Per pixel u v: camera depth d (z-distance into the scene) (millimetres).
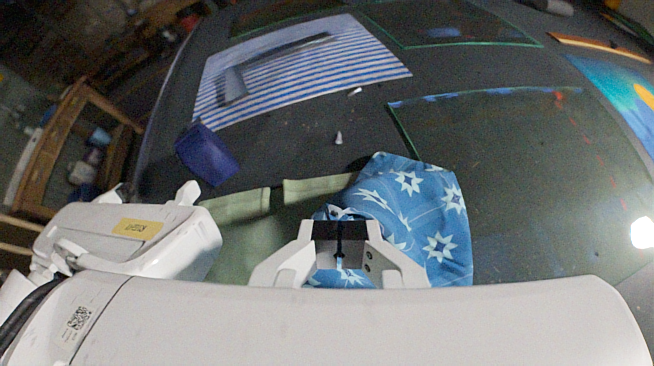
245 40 400
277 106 294
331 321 50
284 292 58
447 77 250
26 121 905
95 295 54
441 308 51
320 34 319
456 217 188
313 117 274
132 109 2139
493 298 52
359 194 130
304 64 313
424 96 249
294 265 83
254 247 229
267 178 263
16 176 651
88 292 55
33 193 780
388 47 290
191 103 356
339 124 262
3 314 53
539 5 247
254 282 70
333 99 276
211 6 2395
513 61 236
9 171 827
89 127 1656
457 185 193
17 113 764
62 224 144
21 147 912
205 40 470
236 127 301
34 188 787
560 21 240
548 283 54
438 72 255
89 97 1185
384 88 265
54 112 892
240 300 55
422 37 285
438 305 52
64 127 977
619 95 171
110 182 1434
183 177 299
